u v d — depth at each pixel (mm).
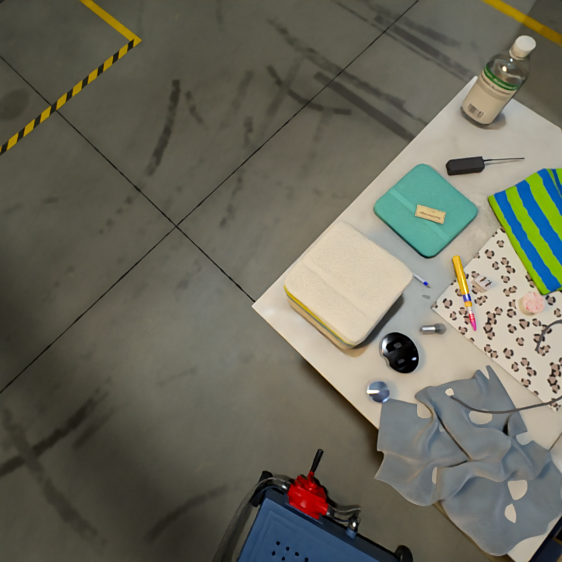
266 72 1895
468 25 1885
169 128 1841
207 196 1717
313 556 1136
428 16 1920
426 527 1286
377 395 597
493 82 650
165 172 1771
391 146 1720
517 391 605
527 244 651
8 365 1561
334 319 533
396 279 544
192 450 1413
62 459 1439
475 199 705
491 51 1829
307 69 1881
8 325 1611
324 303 540
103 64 1991
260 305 678
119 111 1894
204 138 1809
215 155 1776
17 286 1661
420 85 1803
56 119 1910
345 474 1351
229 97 1867
